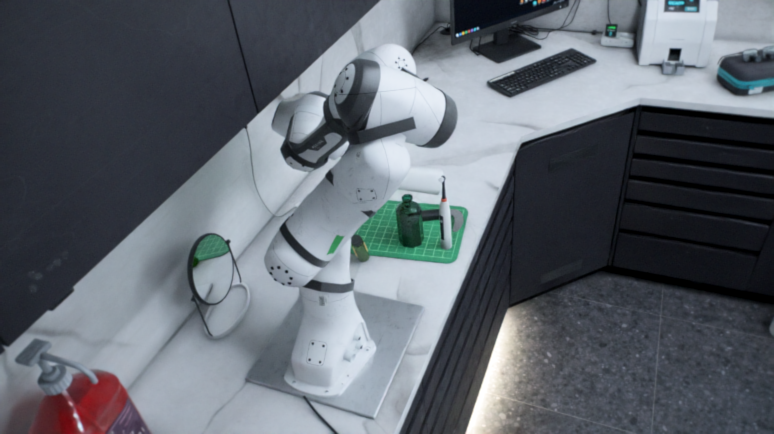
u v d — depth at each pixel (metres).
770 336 2.442
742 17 2.365
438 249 1.614
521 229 2.320
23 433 1.114
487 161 1.921
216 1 0.888
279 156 1.775
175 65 0.832
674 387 2.300
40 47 0.642
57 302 0.742
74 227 0.721
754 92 2.075
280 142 1.767
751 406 2.211
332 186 1.027
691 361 2.383
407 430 1.421
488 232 1.943
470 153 1.966
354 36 2.098
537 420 2.244
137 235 1.297
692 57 2.258
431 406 1.565
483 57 2.516
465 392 1.963
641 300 2.649
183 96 0.857
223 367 1.375
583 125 2.186
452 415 1.827
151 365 1.398
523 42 2.566
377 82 0.938
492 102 2.214
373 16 2.214
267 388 1.319
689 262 2.524
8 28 0.607
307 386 1.292
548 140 2.114
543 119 2.090
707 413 2.205
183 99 0.858
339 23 1.251
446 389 1.739
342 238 1.095
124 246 1.268
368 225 1.719
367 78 0.933
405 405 1.255
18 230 0.654
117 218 0.781
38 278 0.687
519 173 2.145
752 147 2.161
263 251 1.677
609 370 2.385
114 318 1.276
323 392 1.279
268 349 1.393
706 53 2.234
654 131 2.262
